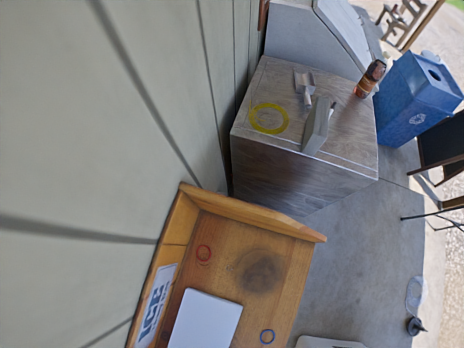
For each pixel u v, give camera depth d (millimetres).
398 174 1509
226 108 661
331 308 1145
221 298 556
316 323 1112
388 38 2501
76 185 159
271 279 578
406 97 1045
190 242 625
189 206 531
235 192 1265
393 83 1182
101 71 146
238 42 532
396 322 1050
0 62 64
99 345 223
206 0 264
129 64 178
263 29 843
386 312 1090
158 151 312
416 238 1286
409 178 1493
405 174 1508
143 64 200
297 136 603
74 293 171
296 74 647
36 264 119
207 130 536
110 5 119
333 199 837
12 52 68
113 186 221
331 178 658
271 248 615
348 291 1182
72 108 130
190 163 483
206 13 285
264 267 593
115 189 226
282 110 638
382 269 1220
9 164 88
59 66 103
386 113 1310
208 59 377
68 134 135
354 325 1081
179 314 525
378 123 1437
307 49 804
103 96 161
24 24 67
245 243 623
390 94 1237
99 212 203
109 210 222
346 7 990
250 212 430
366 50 929
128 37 158
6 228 91
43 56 88
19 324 99
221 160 843
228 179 1209
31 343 109
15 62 72
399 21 2002
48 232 132
